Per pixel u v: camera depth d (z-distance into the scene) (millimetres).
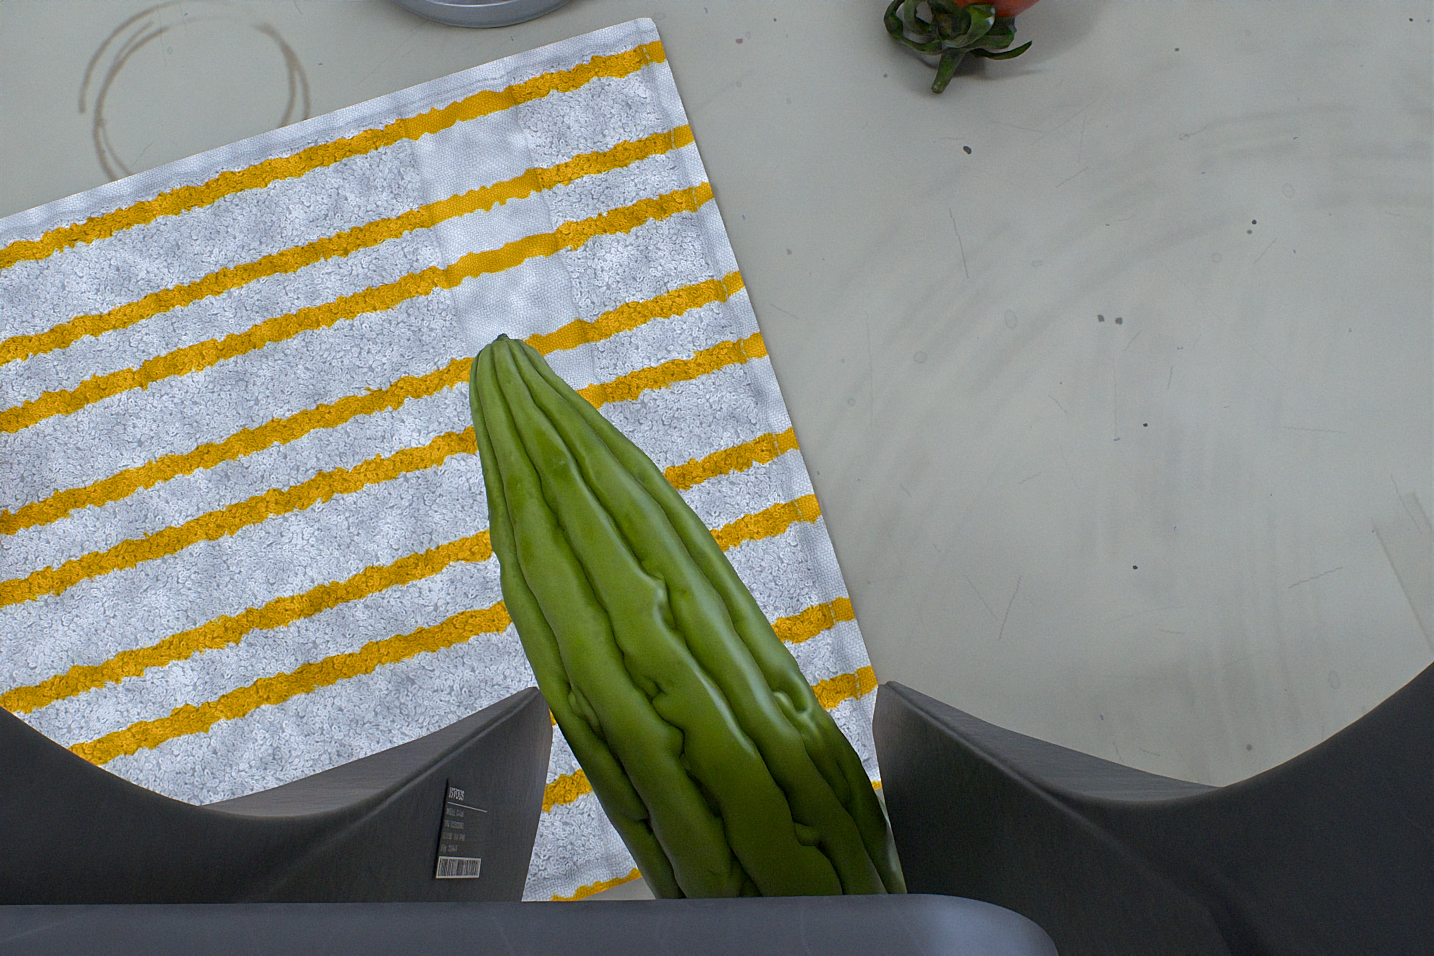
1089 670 276
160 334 287
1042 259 297
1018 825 81
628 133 298
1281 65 308
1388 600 280
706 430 283
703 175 296
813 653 272
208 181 295
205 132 302
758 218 298
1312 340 293
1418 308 295
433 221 293
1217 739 273
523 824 122
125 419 282
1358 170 302
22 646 271
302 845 63
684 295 290
